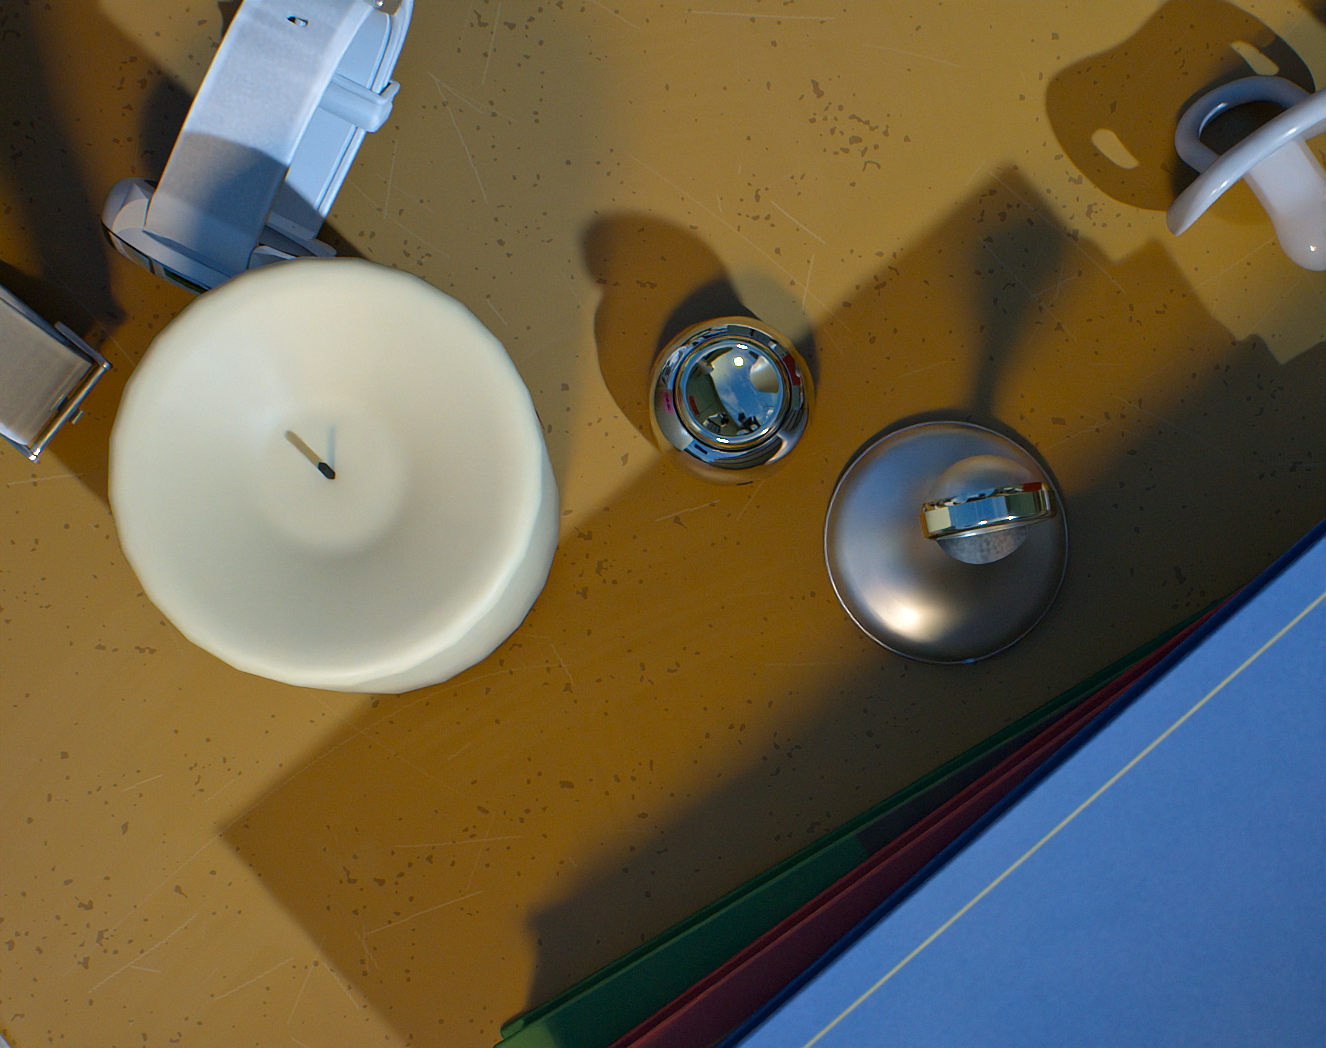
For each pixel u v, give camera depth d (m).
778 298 0.567
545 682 0.561
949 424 0.567
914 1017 0.485
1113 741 0.490
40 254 0.550
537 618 0.561
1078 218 0.575
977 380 0.572
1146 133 0.577
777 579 0.567
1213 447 0.578
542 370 0.562
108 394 0.551
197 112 0.495
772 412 0.546
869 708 0.569
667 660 0.564
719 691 0.565
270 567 0.465
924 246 0.571
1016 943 0.487
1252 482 0.579
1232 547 0.578
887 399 0.570
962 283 0.572
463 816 0.559
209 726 0.553
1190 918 0.491
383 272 0.461
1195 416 0.578
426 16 0.559
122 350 0.551
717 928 0.531
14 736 0.548
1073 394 0.575
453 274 0.560
